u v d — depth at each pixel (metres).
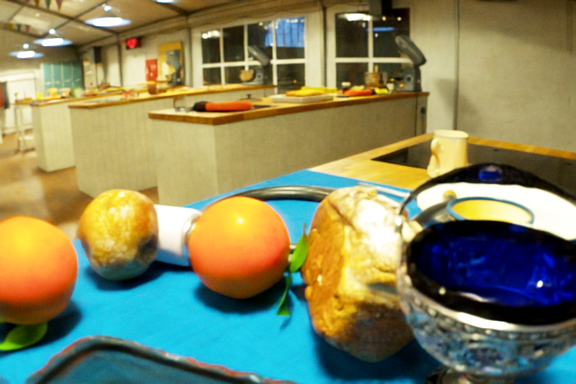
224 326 0.354
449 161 0.746
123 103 3.669
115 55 9.125
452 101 4.237
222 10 6.161
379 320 0.263
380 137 3.127
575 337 0.159
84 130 3.597
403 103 3.329
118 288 0.413
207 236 0.362
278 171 2.331
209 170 2.034
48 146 4.863
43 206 3.549
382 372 0.291
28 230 0.302
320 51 5.159
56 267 0.305
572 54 3.204
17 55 9.399
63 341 0.316
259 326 0.354
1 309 0.280
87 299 0.388
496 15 3.617
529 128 3.675
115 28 8.424
